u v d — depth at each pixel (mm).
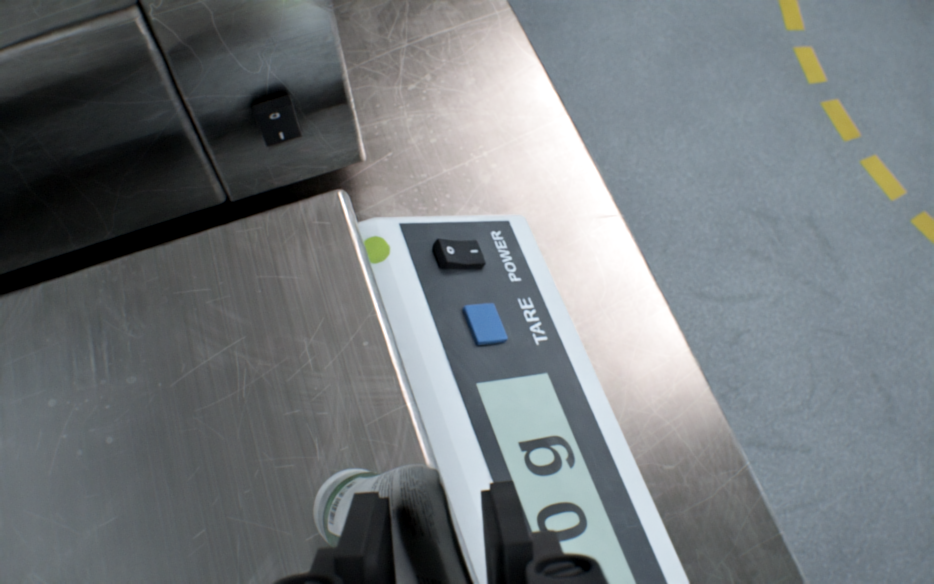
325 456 354
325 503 229
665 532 397
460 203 540
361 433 359
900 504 1309
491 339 420
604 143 1696
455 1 635
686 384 474
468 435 385
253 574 328
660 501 440
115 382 371
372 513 157
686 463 451
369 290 395
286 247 407
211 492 345
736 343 1467
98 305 392
